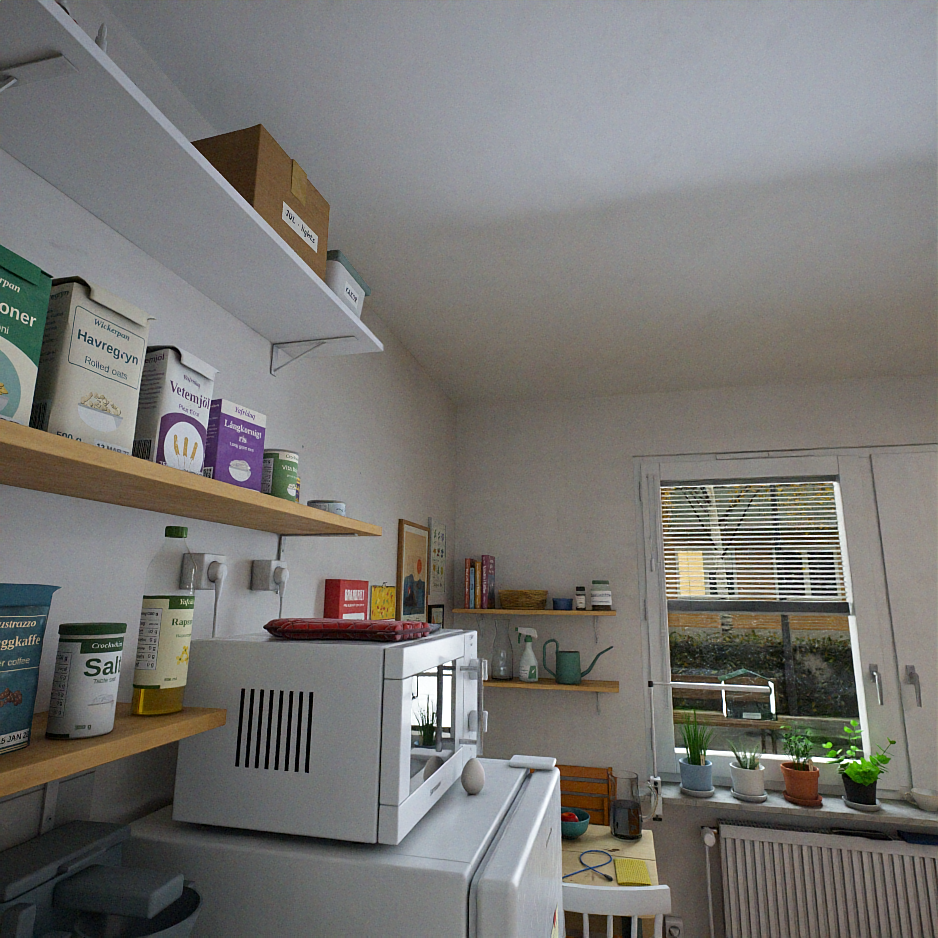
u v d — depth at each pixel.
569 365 2.527
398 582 2.159
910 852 2.192
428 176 1.391
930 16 0.997
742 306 1.999
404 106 1.192
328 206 1.278
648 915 1.626
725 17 1.002
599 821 2.513
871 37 1.035
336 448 1.743
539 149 1.303
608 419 2.878
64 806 0.853
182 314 1.140
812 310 2.022
